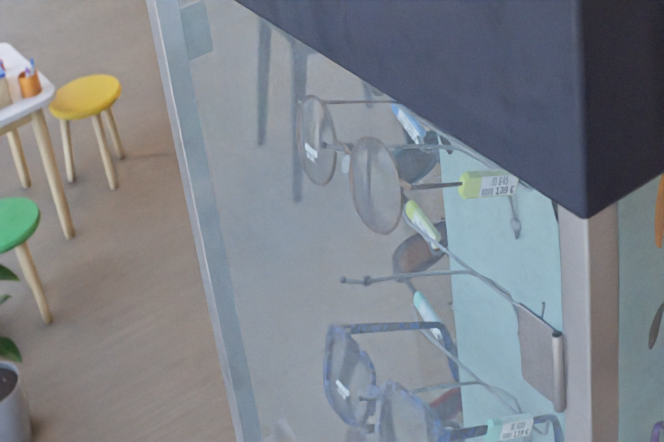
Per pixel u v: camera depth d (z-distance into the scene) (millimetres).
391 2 550
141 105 4503
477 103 514
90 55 4970
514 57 477
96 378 3212
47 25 5336
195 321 3351
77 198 4016
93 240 3783
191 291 3471
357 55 598
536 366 565
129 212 3886
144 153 4192
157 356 3249
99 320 3427
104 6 5396
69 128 4031
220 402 3054
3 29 5400
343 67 617
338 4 597
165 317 3389
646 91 468
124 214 3881
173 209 3855
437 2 514
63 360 3300
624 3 445
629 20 449
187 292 3470
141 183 4025
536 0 451
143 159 4158
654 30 459
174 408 3062
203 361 3201
